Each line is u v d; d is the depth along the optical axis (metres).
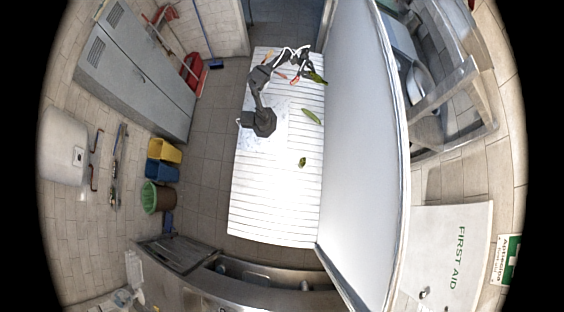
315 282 1.413
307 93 1.184
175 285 0.772
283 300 0.903
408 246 0.486
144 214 1.330
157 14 0.936
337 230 0.652
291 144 1.114
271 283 1.420
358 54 0.512
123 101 0.680
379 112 0.378
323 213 0.935
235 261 1.458
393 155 0.306
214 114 1.920
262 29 2.143
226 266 1.448
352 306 0.347
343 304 0.834
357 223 0.468
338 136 0.774
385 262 0.275
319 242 0.935
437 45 0.346
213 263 1.476
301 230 1.024
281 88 1.183
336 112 0.829
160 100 1.177
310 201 1.053
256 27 2.155
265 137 1.100
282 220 1.037
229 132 1.876
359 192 0.485
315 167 1.099
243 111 1.085
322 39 1.614
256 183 1.076
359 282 0.373
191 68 2.059
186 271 0.954
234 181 1.080
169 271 0.792
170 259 0.947
